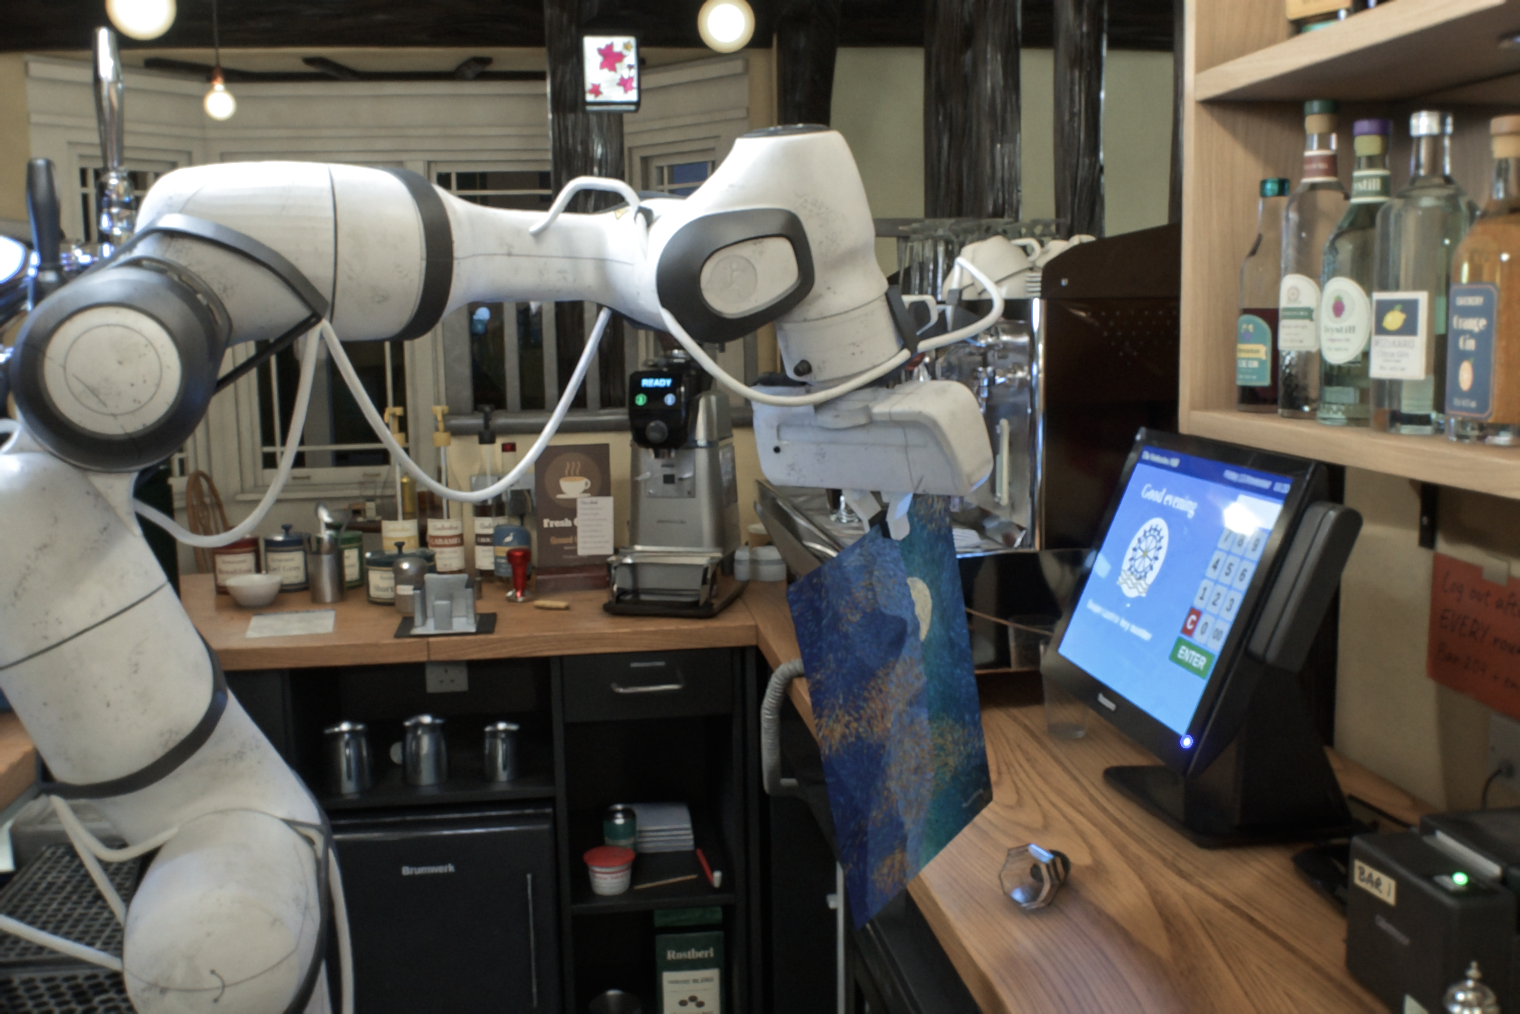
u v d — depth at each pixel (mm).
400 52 5783
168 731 819
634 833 2777
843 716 1090
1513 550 1398
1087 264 1827
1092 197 2621
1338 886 1286
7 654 793
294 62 5942
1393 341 1247
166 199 825
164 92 6063
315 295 840
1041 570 1871
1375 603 1648
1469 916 1007
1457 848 1092
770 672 2533
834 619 1074
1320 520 1233
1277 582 1260
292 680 2496
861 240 1003
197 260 820
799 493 2522
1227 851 1428
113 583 808
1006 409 1958
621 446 3043
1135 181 6250
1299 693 1433
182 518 6287
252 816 872
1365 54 1256
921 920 1594
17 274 1270
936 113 3494
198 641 860
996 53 3034
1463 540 1478
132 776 817
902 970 1576
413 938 2498
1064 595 1880
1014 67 3044
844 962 1913
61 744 806
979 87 3110
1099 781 1648
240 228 827
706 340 979
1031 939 1240
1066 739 1811
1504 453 1088
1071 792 1613
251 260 830
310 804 939
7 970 1160
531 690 3066
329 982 2488
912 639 1151
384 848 2469
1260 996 1125
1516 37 1148
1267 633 1245
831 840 1978
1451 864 1070
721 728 2777
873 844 1132
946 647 1190
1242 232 1562
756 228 955
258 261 816
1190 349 1572
